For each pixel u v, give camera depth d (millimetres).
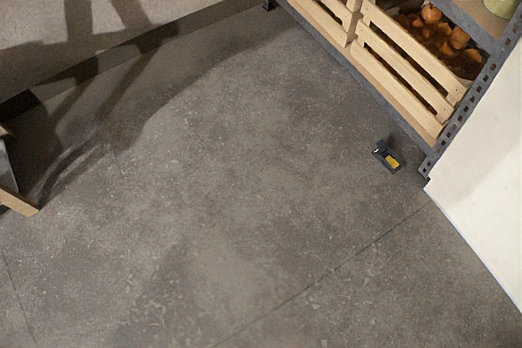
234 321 1023
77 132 1295
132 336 996
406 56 1170
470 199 950
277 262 1101
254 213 1170
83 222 1145
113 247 1111
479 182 896
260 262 1101
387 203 1190
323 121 1328
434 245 1126
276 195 1198
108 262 1090
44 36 1165
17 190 1122
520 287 903
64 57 1271
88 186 1201
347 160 1259
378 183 1222
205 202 1184
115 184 1206
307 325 1020
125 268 1083
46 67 1256
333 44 1320
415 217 1169
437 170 1017
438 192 1158
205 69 1428
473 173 901
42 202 1171
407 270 1091
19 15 1057
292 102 1363
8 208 1144
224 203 1183
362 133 1308
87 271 1075
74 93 1373
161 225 1147
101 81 1399
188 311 1033
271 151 1270
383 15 1070
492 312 1027
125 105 1349
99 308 1027
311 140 1291
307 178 1226
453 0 824
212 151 1266
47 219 1145
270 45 1490
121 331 1000
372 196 1200
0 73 1160
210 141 1284
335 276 1084
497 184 845
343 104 1363
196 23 1497
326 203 1188
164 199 1186
